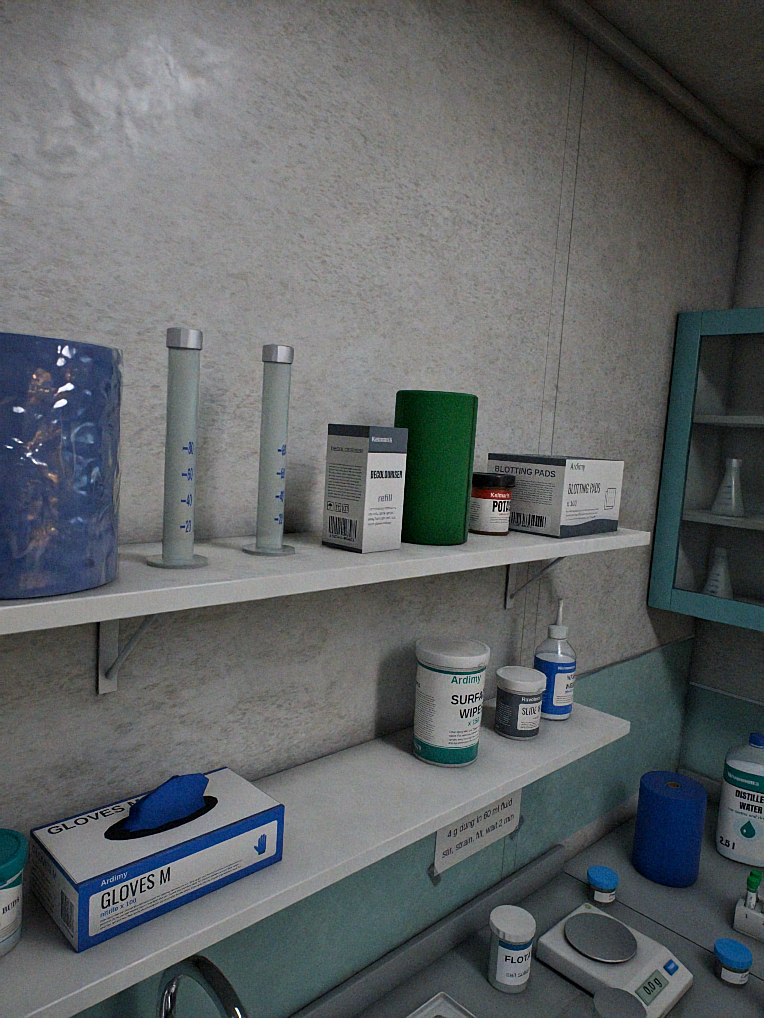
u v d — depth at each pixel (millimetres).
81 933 658
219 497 906
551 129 1278
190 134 820
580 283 1402
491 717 1272
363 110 986
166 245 817
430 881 1308
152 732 882
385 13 991
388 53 1003
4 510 546
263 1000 1062
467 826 1363
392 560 828
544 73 1245
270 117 888
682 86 1524
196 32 810
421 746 1085
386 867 1218
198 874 740
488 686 1358
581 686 1602
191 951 693
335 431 879
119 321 791
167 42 789
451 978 1277
